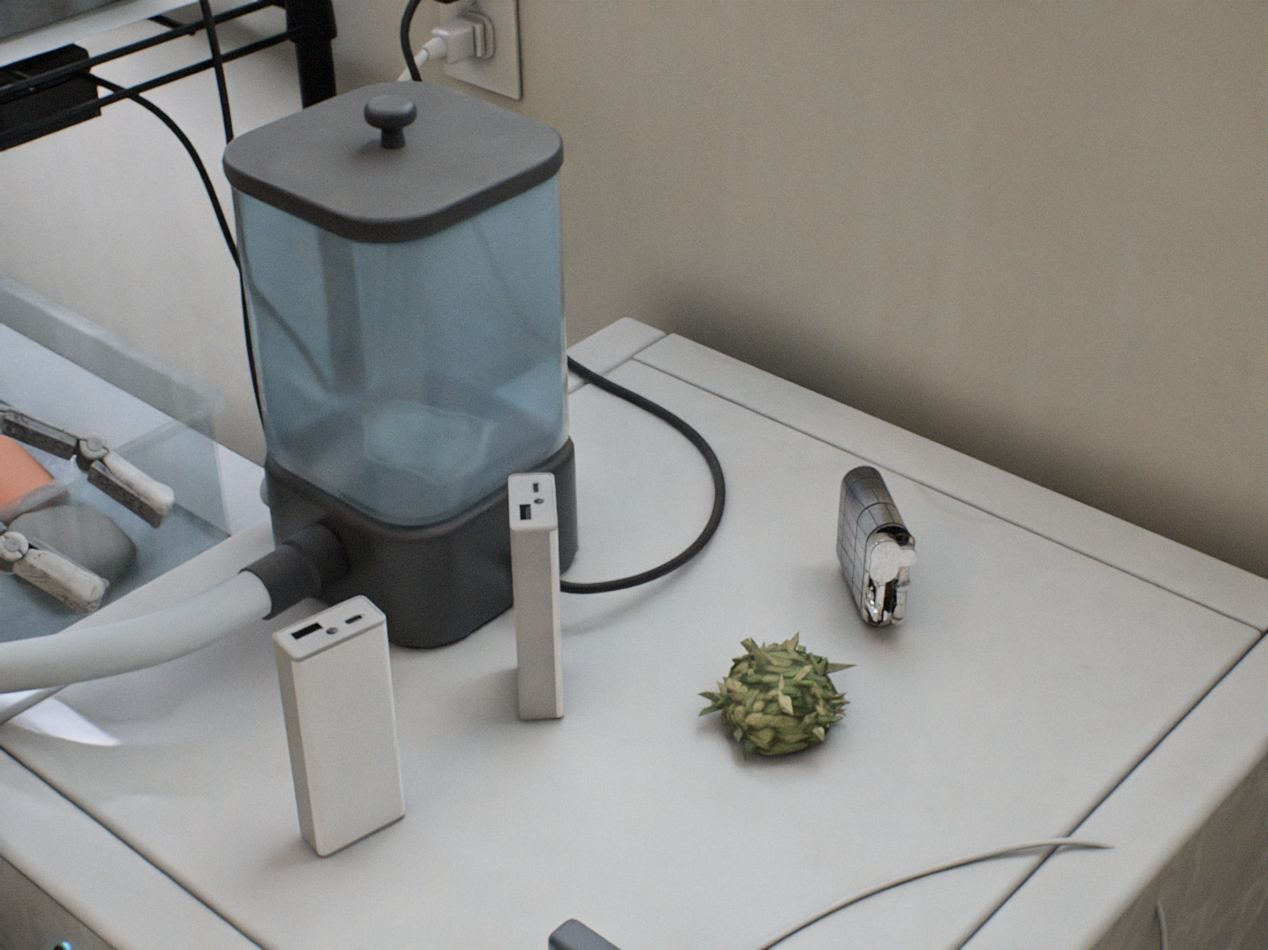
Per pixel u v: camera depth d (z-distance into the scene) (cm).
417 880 82.1
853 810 85.2
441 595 93.2
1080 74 97.3
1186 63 93.2
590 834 84.2
